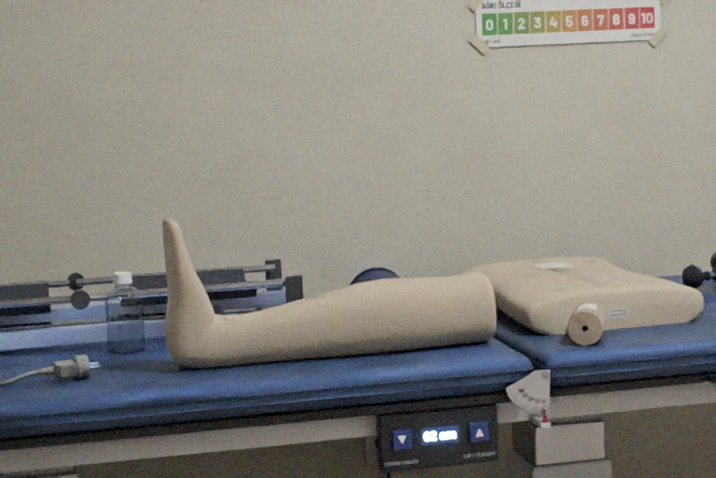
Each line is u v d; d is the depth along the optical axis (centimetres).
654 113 320.8
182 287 235.0
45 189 295.9
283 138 304.6
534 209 317.5
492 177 314.8
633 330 255.4
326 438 236.4
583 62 316.2
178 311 236.0
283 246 307.1
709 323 258.5
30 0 291.4
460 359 238.2
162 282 282.7
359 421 237.2
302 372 233.9
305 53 303.7
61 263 298.1
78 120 295.8
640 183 321.8
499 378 237.1
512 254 317.5
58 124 295.0
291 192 306.2
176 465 307.3
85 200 297.7
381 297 242.6
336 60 305.2
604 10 315.5
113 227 299.4
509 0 311.0
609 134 319.2
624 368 241.3
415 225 312.4
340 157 307.5
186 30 298.3
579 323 244.1
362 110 307.4
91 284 281.9
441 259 314.4
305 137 305.6
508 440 321.9
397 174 310.4
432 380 234.8
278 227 306.4
